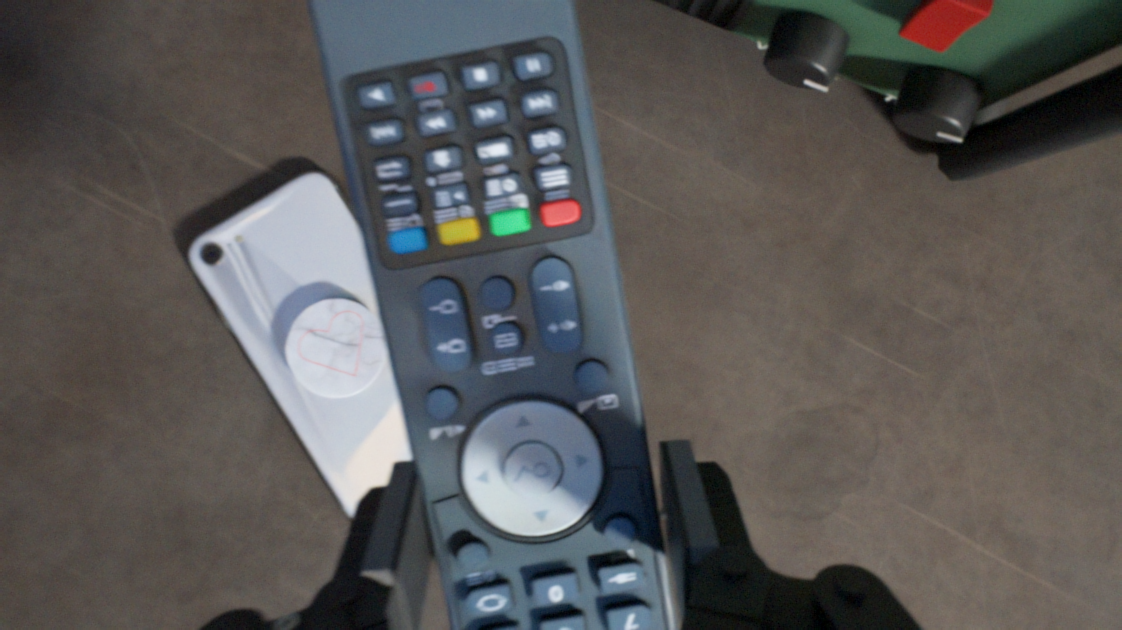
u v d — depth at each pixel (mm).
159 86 347
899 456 358
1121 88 244
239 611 146
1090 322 363
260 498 346
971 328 361
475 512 180
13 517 342
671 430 354
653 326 355
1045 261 363
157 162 347
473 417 177
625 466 179
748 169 358
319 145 350
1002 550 359
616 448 177
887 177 360
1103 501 362
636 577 180
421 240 168
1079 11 236
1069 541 361
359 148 168
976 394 360
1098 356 363
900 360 359
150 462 344
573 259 171
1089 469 362
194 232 347
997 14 253
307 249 341
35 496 342
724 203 357
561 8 163
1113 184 365
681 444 182
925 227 361
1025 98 364
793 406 357
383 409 342
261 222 341
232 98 349
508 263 171
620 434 177
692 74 357
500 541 181
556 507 179
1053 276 363
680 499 165
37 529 342
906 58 301
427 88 164
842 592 137
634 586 180
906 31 266
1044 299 362
